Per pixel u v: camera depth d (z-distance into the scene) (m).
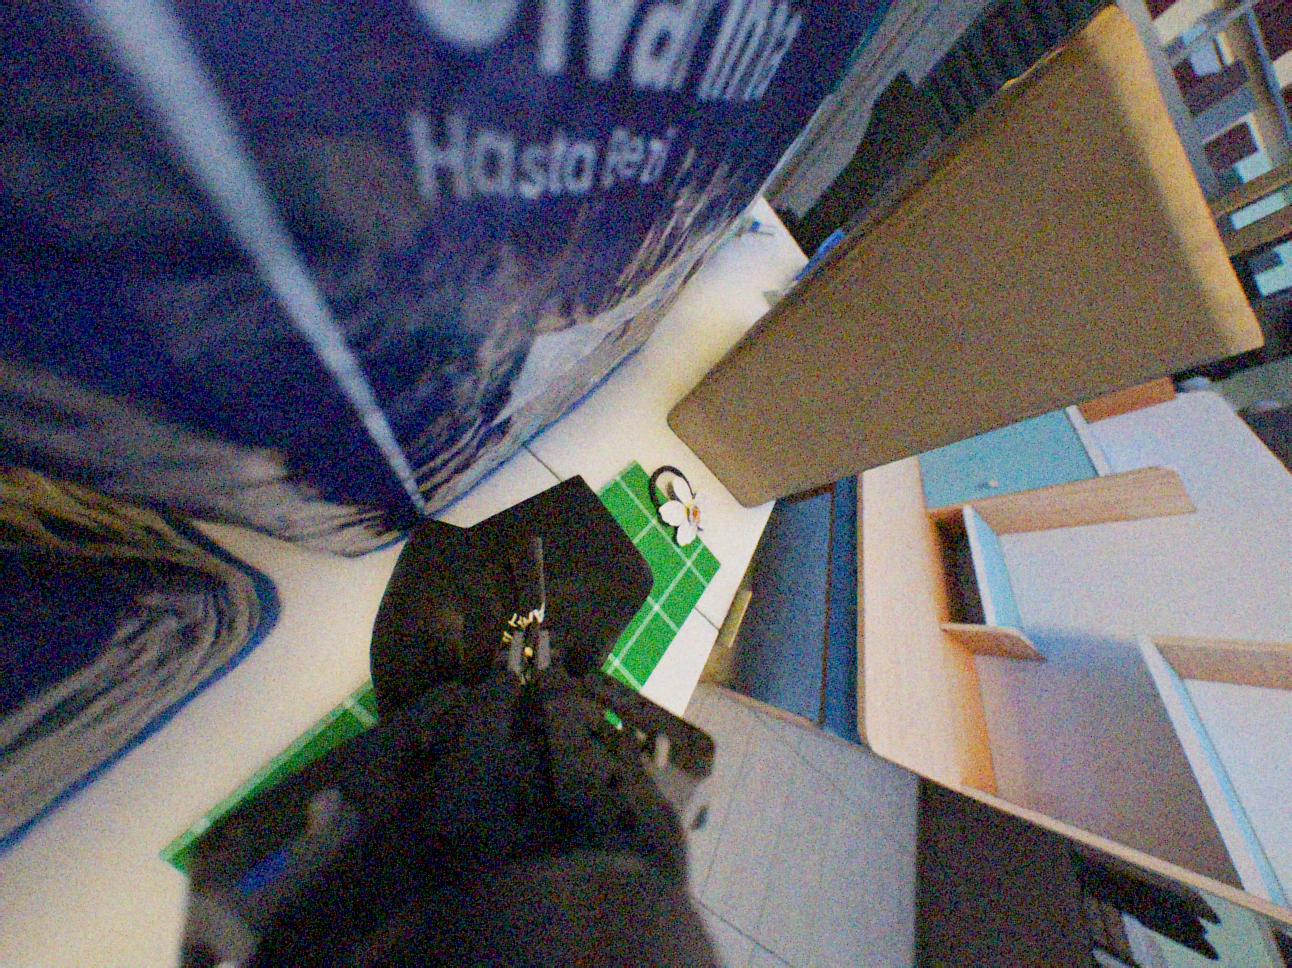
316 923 0.052
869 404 0.229
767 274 0.621
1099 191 0.129
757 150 0.160
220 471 0.066
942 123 2.063
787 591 1.655
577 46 0.054
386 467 0.109
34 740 0.085
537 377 0.139
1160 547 0.776
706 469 0.365
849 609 0.794
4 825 0.098
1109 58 0.110
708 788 0.097
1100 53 0.111
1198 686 0.649
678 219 0.140
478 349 0.093
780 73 0.117
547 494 0.254
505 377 0.123
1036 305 0.157
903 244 0.166
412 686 0.173
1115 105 0.115
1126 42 0.107
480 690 0.119
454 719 0.106
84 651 0.085
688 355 0.412
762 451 0.309
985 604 0.836
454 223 0.061
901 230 0.163
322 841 0.068
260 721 0.152
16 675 0.073
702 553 0.321
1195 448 0.813
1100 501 0.826
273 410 0.060
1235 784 0.575
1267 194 1.676
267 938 0.050
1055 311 0.155
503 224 0.069
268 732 0.152
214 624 0.123
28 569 0.078
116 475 0.055
